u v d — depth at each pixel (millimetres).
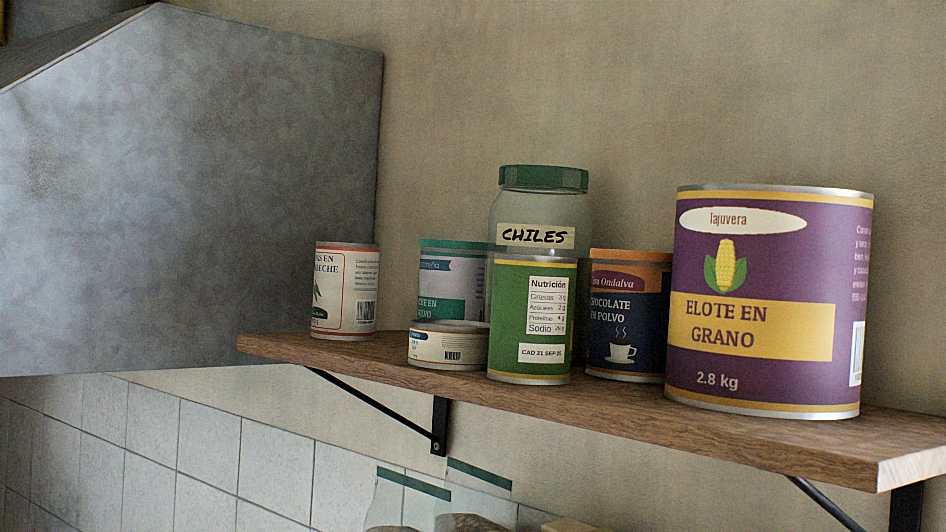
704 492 976
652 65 1036
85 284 1083
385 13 1357
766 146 939
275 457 1513
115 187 1100
